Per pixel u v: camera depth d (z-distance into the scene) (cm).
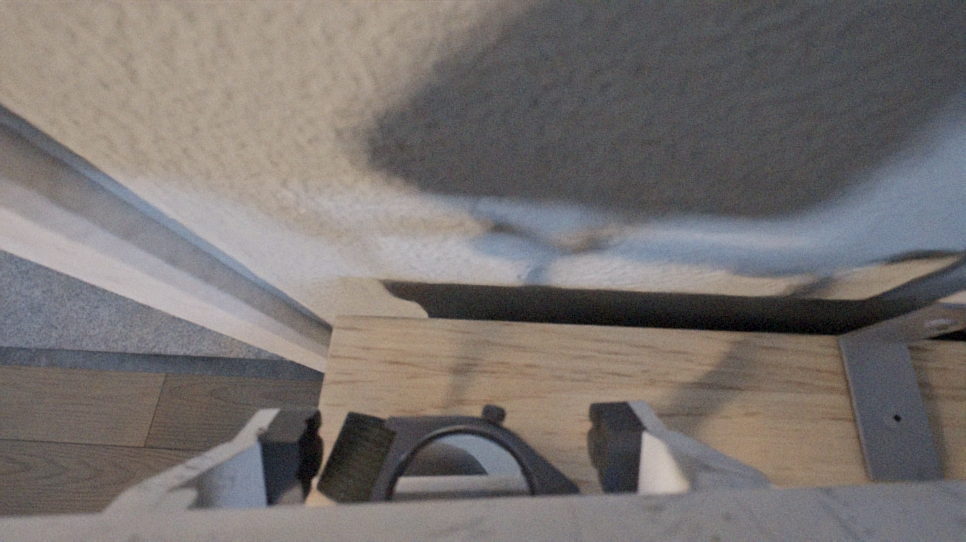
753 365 16.9
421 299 21.7
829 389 16.5
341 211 13.5
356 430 11.5
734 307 20.3
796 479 15.5
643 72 7.9
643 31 7.2
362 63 8.1
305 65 8.2
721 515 6.9
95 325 102.3
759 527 6.7
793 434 16.0
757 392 16.6
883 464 15.4
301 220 14.2
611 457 10.9
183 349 99.7
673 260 15.7
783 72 7.8
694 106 8.7
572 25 7.1
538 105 8.9
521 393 16.8
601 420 11.4
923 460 15.4
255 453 10.1
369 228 14.5
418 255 16.5
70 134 10.6
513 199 12.3
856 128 9.0
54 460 92.1
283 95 9.0
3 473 91.5
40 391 97.3
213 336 100.6
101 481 90.4
